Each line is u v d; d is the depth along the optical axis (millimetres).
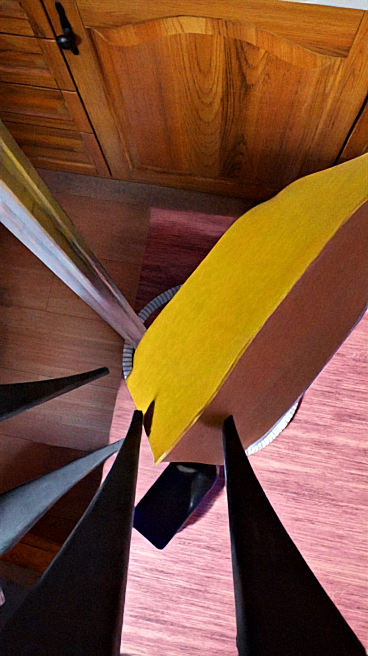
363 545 686
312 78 933
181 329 240
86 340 1572
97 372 308
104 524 154
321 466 708
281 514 699
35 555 1255
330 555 686
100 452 294
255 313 174
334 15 784
